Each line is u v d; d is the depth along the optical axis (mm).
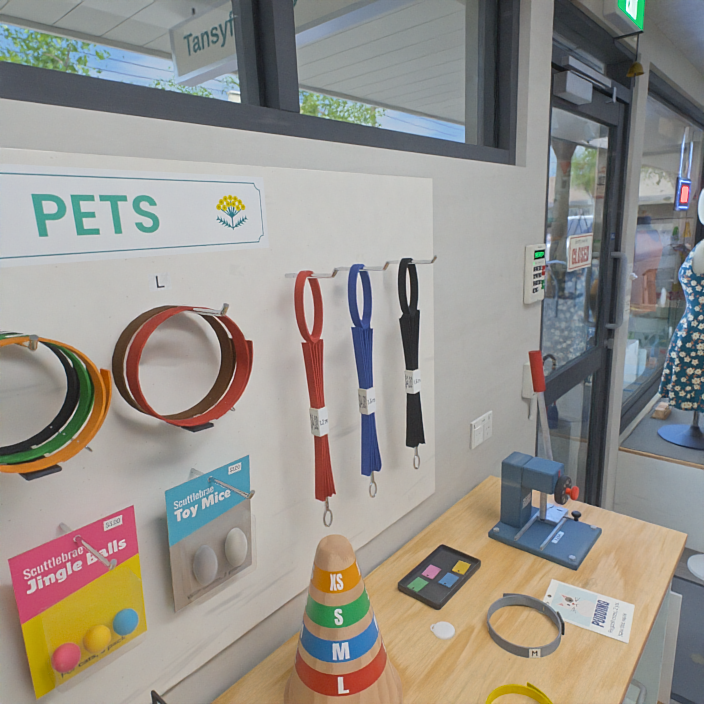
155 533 686
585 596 985
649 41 2182
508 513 1193
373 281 965
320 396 808
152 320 591
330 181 849
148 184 620
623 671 822
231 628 807
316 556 729
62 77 582
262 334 781
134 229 614
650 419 2984
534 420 1726
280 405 827
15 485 553
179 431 694
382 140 1010
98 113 587
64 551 557
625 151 2191
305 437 879
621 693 784
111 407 621
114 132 603
